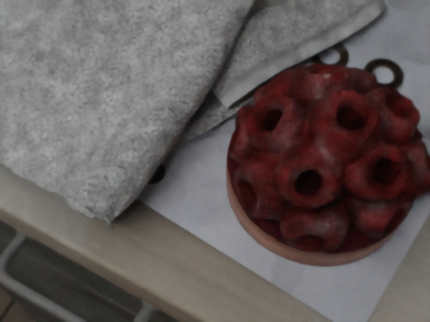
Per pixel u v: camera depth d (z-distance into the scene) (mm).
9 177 364
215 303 336
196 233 351
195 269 344
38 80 357
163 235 351
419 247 351
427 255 349
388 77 396
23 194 360
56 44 360
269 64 367
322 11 395
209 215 355
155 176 360
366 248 328
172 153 371
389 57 402
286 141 305
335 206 314
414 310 336
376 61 398
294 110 305
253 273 343
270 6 380
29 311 952
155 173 359
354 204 321
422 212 358
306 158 293
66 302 667
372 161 297
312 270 343
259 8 377
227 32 349
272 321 333
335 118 292
